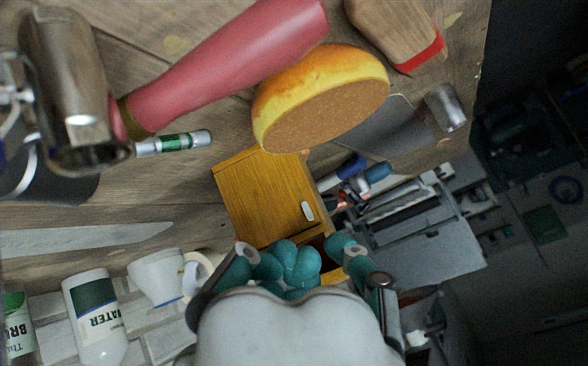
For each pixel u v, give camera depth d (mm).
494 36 2660
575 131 4406
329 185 581
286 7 154
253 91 247
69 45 127
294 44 160
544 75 4479
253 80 171
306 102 190
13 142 121
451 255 1924
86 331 525
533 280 5013
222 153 329
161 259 629
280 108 193
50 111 119
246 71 165
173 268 642
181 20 163
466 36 301
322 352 131
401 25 206
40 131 121
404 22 204
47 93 120
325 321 135
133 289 763
